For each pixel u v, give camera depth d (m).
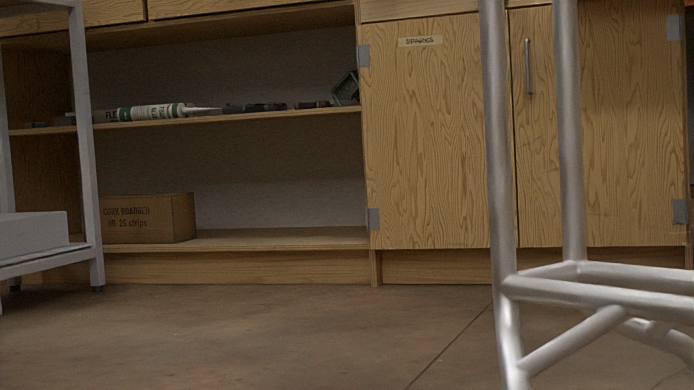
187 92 3.150
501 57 0.909
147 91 3.203
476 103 2.333
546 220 2.301
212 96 3.118
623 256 2.311
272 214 3.084
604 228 2.254
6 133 2.772
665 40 2.165
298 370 1.664
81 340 2.036
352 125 2.956
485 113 0.920
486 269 2.435
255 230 3.028
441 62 2.354
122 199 2.830
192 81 3.139
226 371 1.688
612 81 2.215
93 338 2.050
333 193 3.001
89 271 2.687
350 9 2.532
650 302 0.786
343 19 2.749
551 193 2.290
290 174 3.047
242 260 2.682
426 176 2.396
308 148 3.016
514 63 2.290
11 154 3.014
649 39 2.177
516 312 0.924
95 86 3.274
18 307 2.516
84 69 2.643
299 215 3.050
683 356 0.983
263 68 3.044
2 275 2.311
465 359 1.670
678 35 2.153
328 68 2.965
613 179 2.236
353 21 2.815
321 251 2.593
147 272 2.797
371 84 2.424
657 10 2.164
